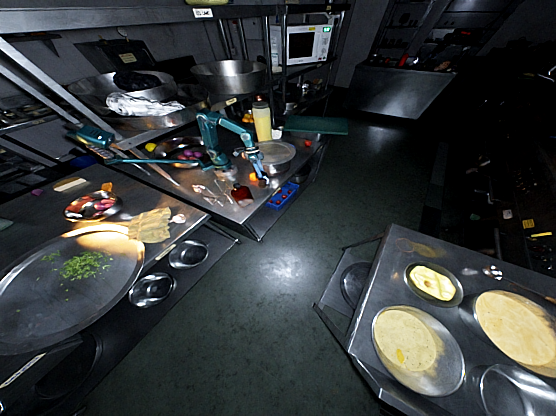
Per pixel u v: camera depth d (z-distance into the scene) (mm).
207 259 1253
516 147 1443
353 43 3370
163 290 1098
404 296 587
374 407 912
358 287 996
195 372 1005
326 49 1412
